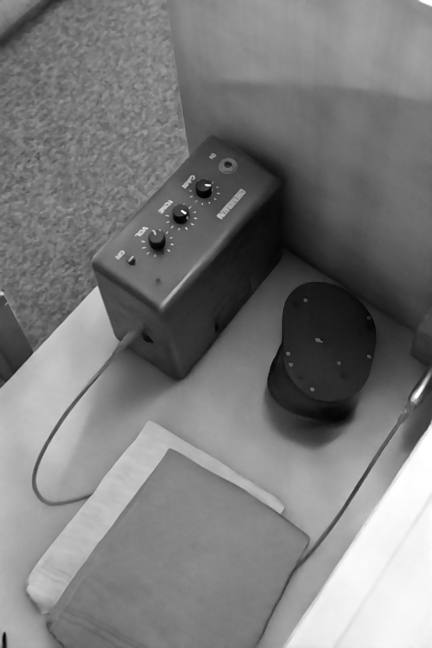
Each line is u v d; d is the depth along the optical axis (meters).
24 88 2.218
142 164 2.135
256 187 0.853
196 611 0.799
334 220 0.894
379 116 0.735
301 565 0.846
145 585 0.810
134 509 0.837
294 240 0.973
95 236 2.042
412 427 0.910
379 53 0.681
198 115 0.905
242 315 0.958
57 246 2.026
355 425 0.909
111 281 0.809
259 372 0.929
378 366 0.938
